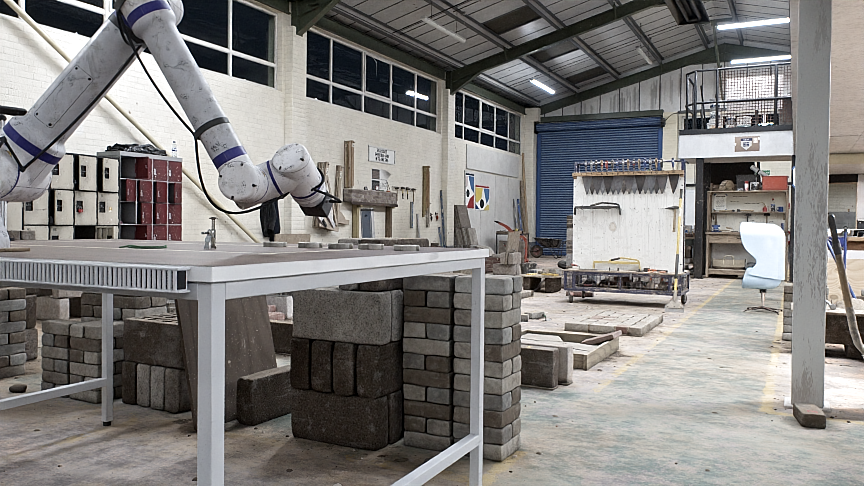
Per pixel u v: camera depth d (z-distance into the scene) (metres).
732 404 3.708
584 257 8.753
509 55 16.930
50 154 1.909
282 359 4.811
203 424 1.265
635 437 3.106
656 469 2.696
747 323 6.893
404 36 15.137
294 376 3.028
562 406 3.629
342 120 13.735
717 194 13.560
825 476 2.640
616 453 2.883
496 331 2.758
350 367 2.899
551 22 15.778
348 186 13.761
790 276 12.353
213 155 1.776
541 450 2.911
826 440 3.092
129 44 1.847
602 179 8.629
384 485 2.500
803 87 3.622
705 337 5.985
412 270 1.930
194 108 1.765
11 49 7.941
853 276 7.893
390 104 15.548
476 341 2.379
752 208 13.284
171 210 9.467
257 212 11.614
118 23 1.794
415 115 16.562
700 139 12.938
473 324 2.384
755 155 12.524
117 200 8.710
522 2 14.775
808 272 3.621
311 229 12.917
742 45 20.111
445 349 2.854
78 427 3.167
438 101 17.556
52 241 2.716
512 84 20.157
